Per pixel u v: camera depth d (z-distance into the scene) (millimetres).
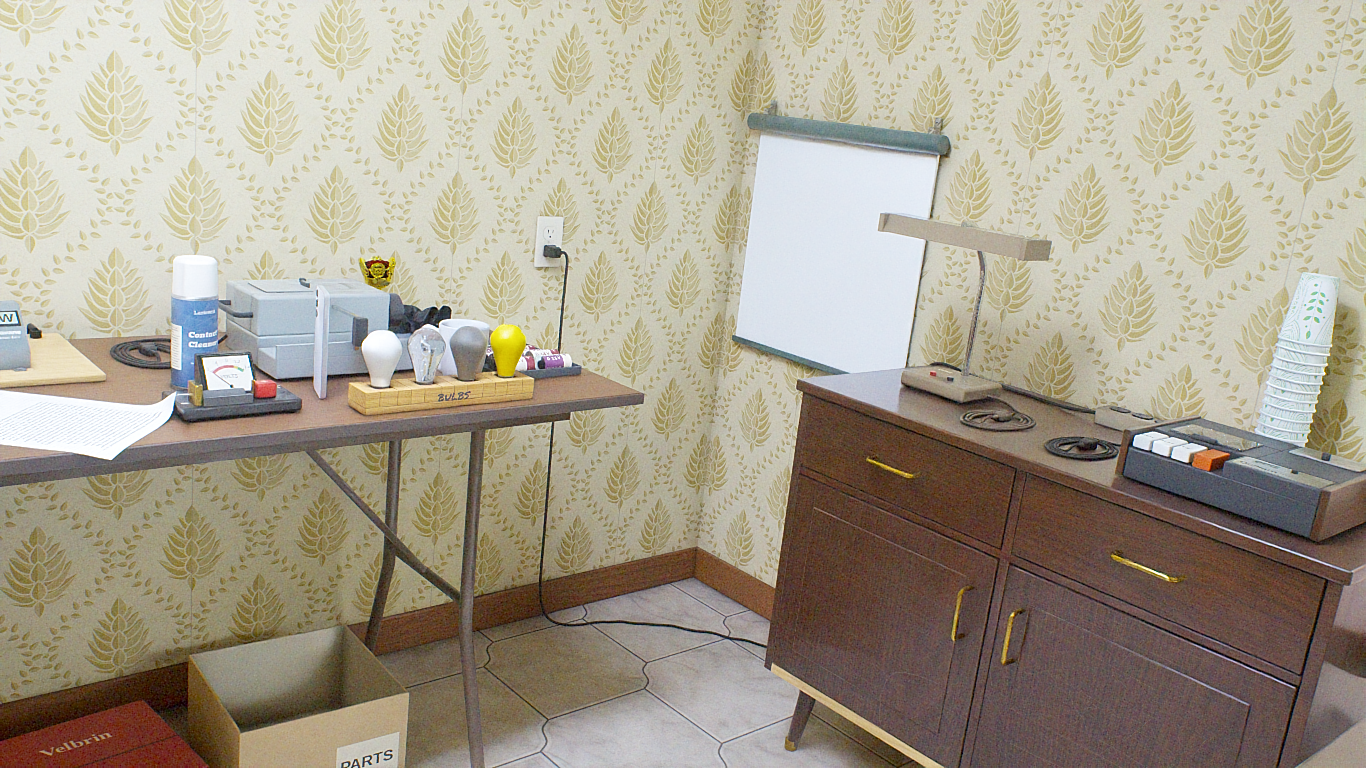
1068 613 1803
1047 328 2295
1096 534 1757
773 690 2599
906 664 2053
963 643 1959
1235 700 1612
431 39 2271
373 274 2183
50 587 2062
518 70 2416
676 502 3059
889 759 2372
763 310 2867
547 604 2835
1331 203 1885
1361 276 1860
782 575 2280
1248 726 1604
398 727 2079
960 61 2401
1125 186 2150
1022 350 2342
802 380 2187
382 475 2450
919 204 2485
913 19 2483
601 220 2658
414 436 1839
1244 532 1586
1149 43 2095
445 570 2621
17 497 1987
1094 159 2192
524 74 2428
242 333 1929
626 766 2241
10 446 1431
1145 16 2096
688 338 2934
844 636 2160
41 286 1928
